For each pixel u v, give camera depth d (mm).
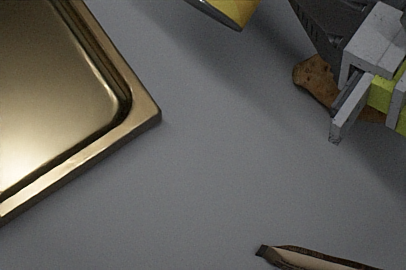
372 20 542
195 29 780
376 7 547
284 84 765
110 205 723
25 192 682
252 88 763
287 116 755
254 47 776
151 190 729
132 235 716
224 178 735
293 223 724
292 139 748
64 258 707
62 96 736
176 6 787
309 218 725
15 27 756
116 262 708
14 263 705
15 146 720
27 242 711
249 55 773
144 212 722
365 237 722
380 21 541
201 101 757
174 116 752
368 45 531
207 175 735
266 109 757
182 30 779
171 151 741
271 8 790
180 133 747
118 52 725
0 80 739
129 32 777
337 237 721
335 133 517
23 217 717
